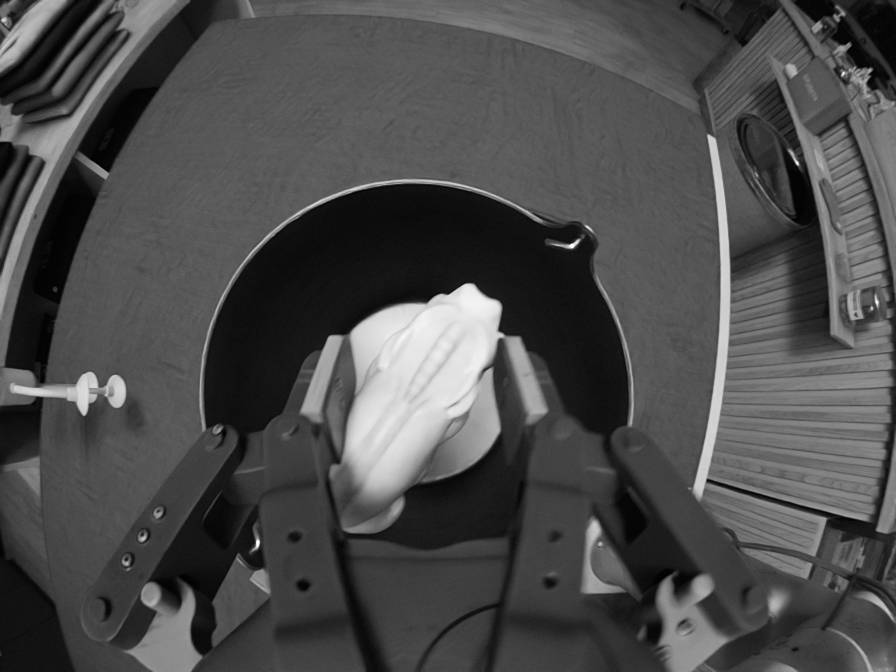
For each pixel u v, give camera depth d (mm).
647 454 72
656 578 59
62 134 351
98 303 426
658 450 73
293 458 68
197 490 57
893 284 438
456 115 515
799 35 629
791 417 761
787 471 713
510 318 403
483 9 1467
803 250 801
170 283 444
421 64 528
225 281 452
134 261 442
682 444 473
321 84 508
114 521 379
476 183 499
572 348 315
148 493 397
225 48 512
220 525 68
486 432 450
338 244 297
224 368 246
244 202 469
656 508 60
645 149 540
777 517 685
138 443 406
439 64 530
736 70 1099
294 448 70
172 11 425
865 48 953
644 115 555
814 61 527
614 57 1489
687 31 1660
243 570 397
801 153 778
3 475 873
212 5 627
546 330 349
